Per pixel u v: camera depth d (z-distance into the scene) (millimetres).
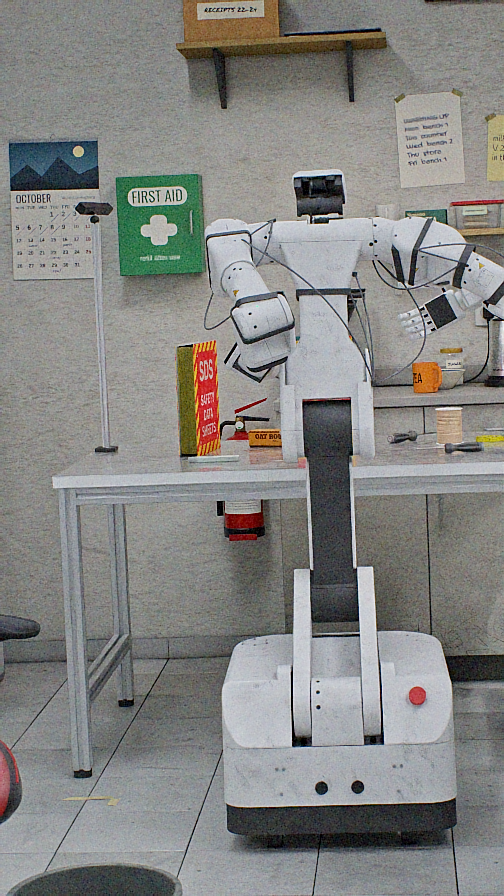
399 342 5908
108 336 5986
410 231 4186
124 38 5881
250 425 5977
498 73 5794
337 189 4264
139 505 6036
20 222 5966
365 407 4191
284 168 5881
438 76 5810
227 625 6053
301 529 5488
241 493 4542
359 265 5893
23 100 5929
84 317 5986
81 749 4654
